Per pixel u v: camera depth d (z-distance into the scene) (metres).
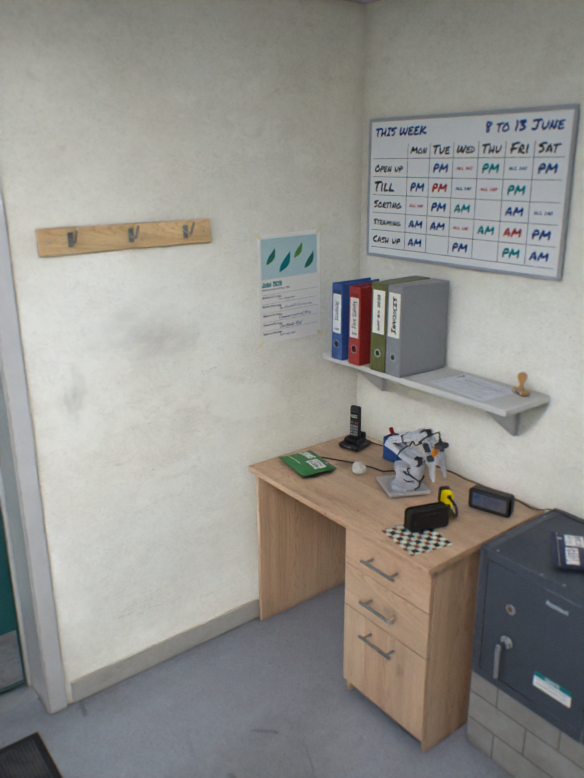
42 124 2.034
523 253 2.287
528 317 2.332
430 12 2.411
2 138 1.978
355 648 2.498
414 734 2.324
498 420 2.379
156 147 2.263
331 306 2.886
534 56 2.141
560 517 2.309
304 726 2.449
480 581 2.177
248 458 2.806
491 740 2.290
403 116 2.593
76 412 2.310
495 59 2.248
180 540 2.695
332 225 2.788
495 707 2.247
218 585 2.868
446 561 2.124
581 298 2.169
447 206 2.496
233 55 2.352
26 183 2.046
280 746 2.366
